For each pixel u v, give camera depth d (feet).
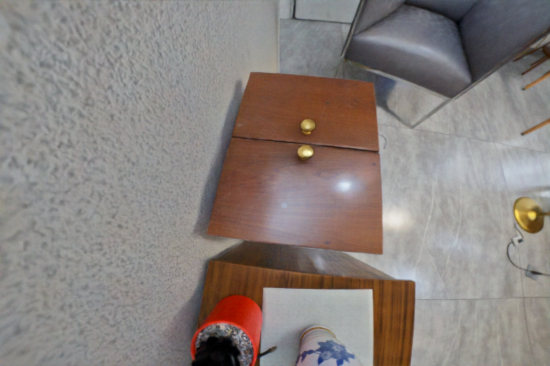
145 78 0.502
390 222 2.808
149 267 0.637
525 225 2.669
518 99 3.743
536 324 2.175
